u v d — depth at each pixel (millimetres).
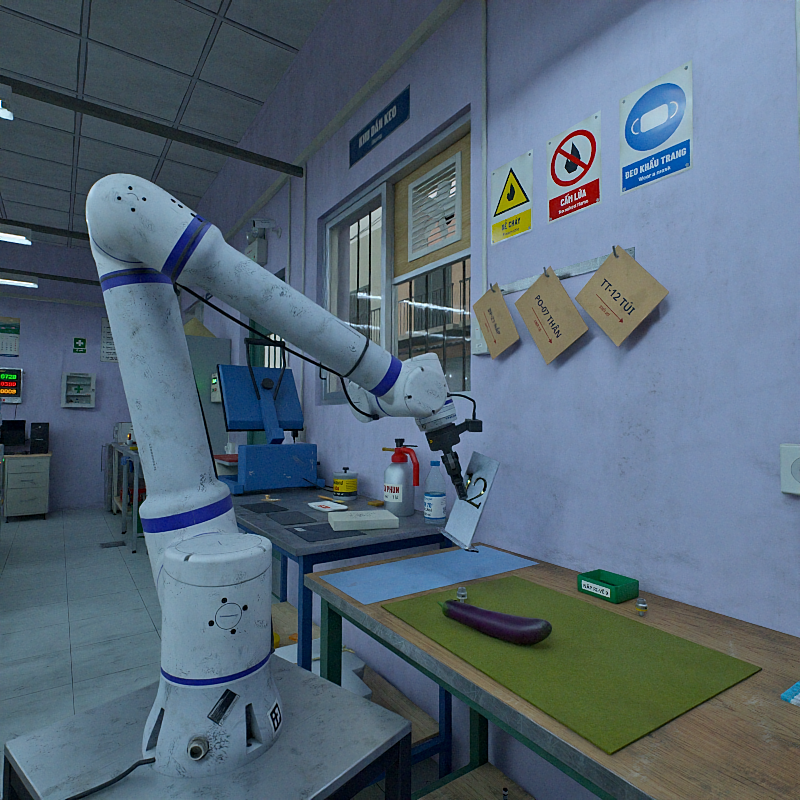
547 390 1381
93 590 3412
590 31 1300
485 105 1602
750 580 967
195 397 915
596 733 612
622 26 1225
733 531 994
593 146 1281
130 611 3048
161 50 2954
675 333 1099
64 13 2687
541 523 1385
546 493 1374
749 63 994
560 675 750
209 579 697
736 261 1003
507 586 1146
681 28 1107
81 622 2881
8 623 2861
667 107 1126
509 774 1455
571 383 1318
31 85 2127
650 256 1150
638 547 1154
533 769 1384
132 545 4336
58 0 2603
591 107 1291
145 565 3991
